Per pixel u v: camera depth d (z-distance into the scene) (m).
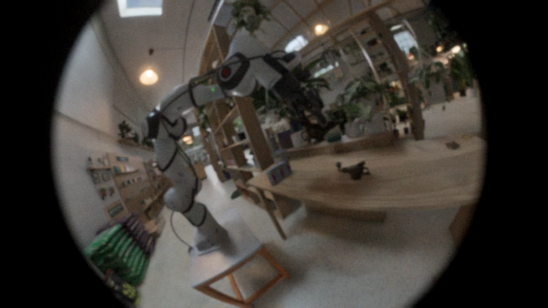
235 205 1.625
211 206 1.763
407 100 0.973
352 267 0.280
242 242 0.361
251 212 1.330
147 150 2.938
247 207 1.482
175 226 1.171
